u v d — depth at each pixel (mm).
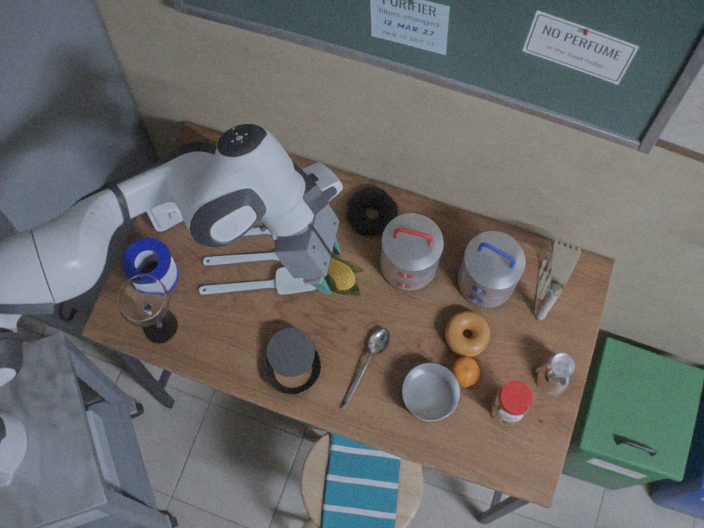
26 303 1058
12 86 1385
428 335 1690
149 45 1648
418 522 2262
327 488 1856
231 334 1697
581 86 1256
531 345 1678
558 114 1340
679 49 1094
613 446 1885
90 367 1903
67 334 2489
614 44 1138
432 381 1650
